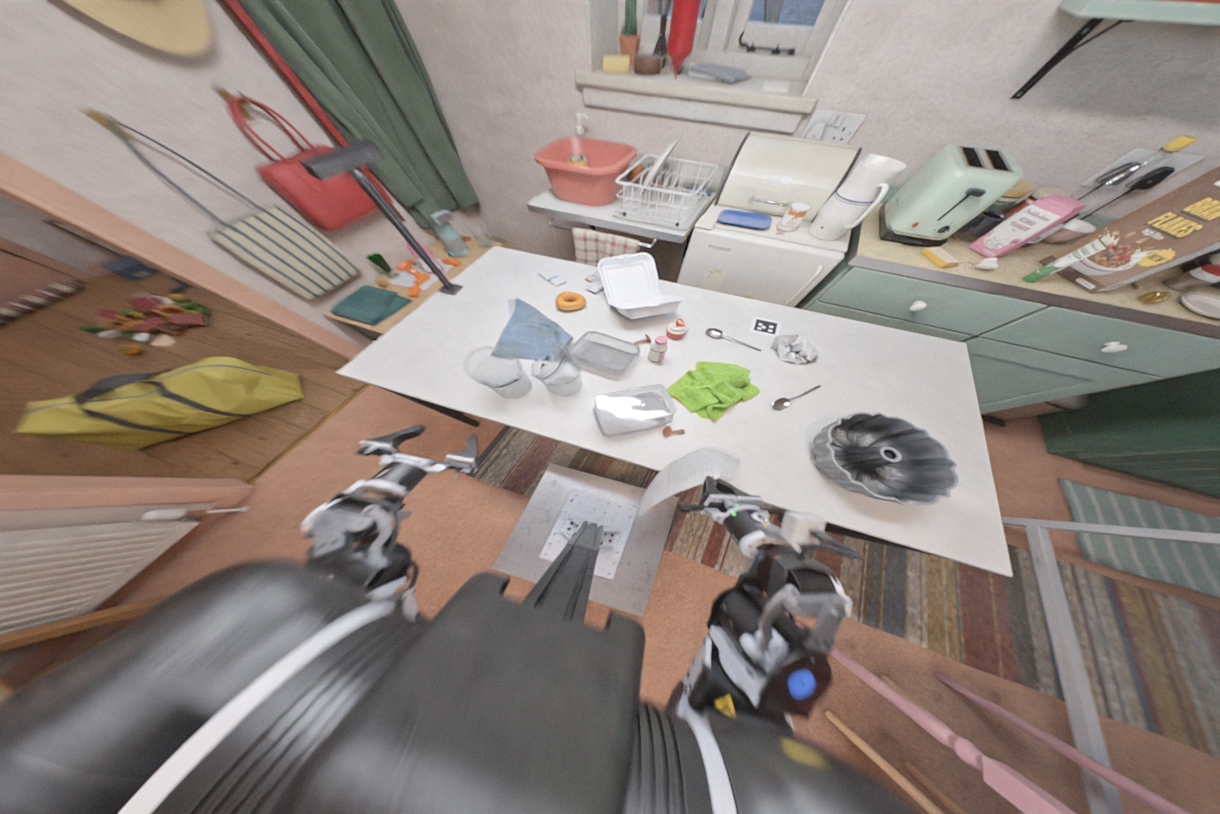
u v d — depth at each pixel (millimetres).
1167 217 591
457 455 408
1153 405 1158
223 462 1297
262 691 105
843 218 744
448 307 864
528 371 745
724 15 789
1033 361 891
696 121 896
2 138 553
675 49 762
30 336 1660
